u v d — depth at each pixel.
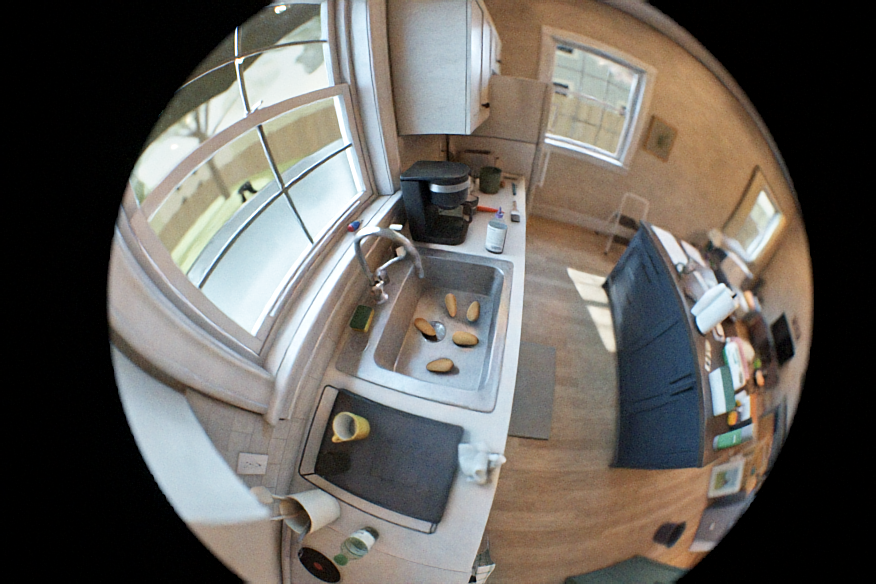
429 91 0.569
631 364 1.260
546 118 1.043
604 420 1.266
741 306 1.286
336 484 0.412
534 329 1.737
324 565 0.197
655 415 0.834
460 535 0.355
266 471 0.300
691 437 0.478
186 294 0.181
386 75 0.463
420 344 0.911
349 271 0.691
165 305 0.104
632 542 0.512
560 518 0.863
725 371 0.444
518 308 0.779
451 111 0.638
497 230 0.825
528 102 0.979
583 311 1.833
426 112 0.652
